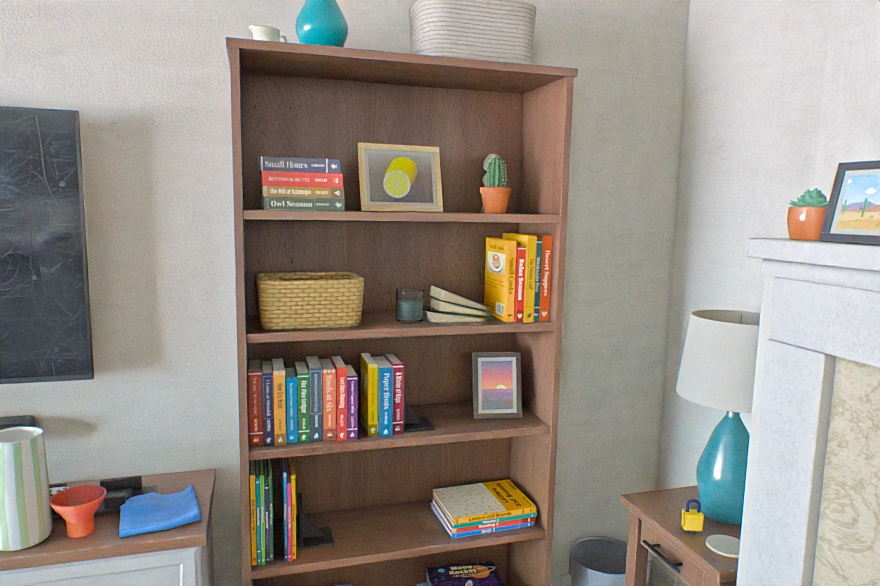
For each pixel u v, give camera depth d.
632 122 2.163
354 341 1.967
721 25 2.020
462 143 1.980
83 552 1.423
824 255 1.152
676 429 2.278
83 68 1.680
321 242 1.897
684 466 2.239
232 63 1.494
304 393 1.688
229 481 1.937
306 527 1.831
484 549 2.198
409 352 2.023
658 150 2.206
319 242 1.896
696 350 1.673
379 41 1.888
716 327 1.623
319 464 1.988
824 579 1.214
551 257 1.849
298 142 1.840
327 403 1.713
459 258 2.028
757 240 1.305
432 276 2.011
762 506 1.326
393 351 2.007
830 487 1.197
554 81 1.809
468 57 1.694
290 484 1.700
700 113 2.123
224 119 1.795
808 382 1.209
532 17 1.736
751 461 1.400
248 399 1.656
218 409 1.899
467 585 1.988
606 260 2.206
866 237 1.110
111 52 1.693
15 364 1.643
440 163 1.969
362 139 1.891
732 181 1.988
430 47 1.682
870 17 1.228
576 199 2.142
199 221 1.813
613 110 2.137
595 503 2.330
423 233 1.983
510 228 2.064
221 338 1.874
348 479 2.022
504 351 2.118
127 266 1.775
